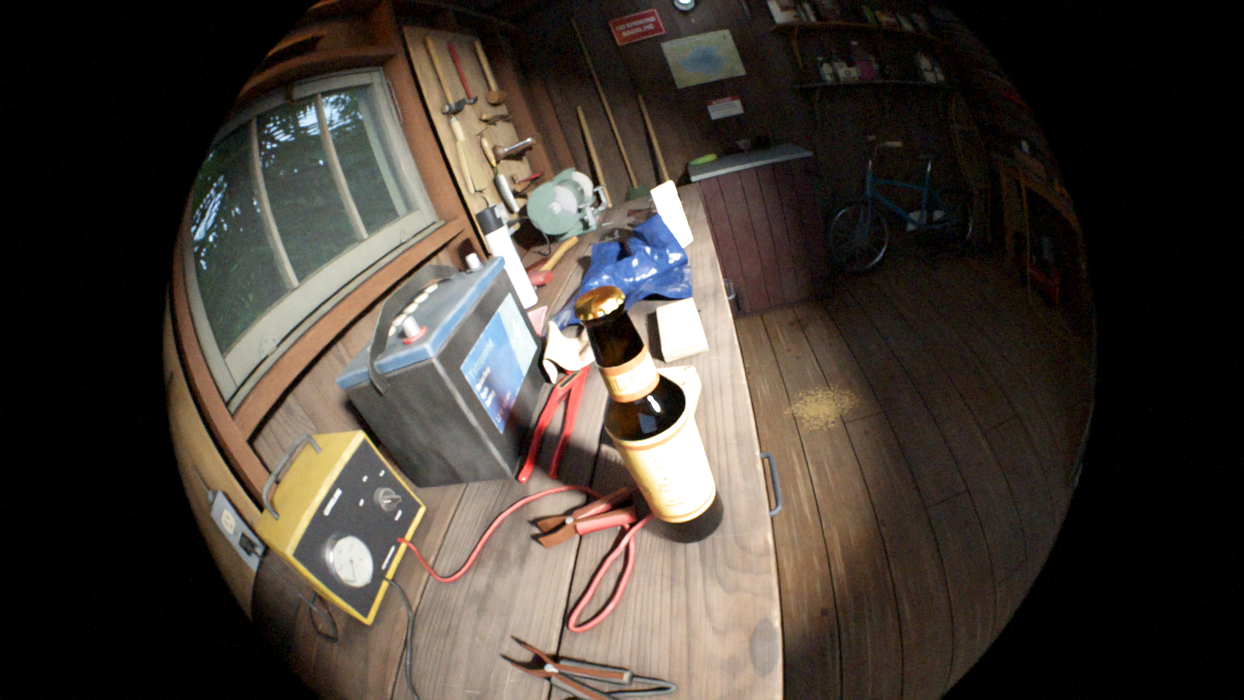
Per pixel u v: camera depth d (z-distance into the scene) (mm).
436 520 464
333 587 288
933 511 994
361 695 214
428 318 467
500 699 238
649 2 1783
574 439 523
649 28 1883
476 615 328
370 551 361
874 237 2425
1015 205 1592
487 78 1317
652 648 264
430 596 358
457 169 1106
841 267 2325
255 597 274
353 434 402
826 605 926
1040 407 970
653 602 303
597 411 557
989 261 1911
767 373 1911
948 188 1907
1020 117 947
